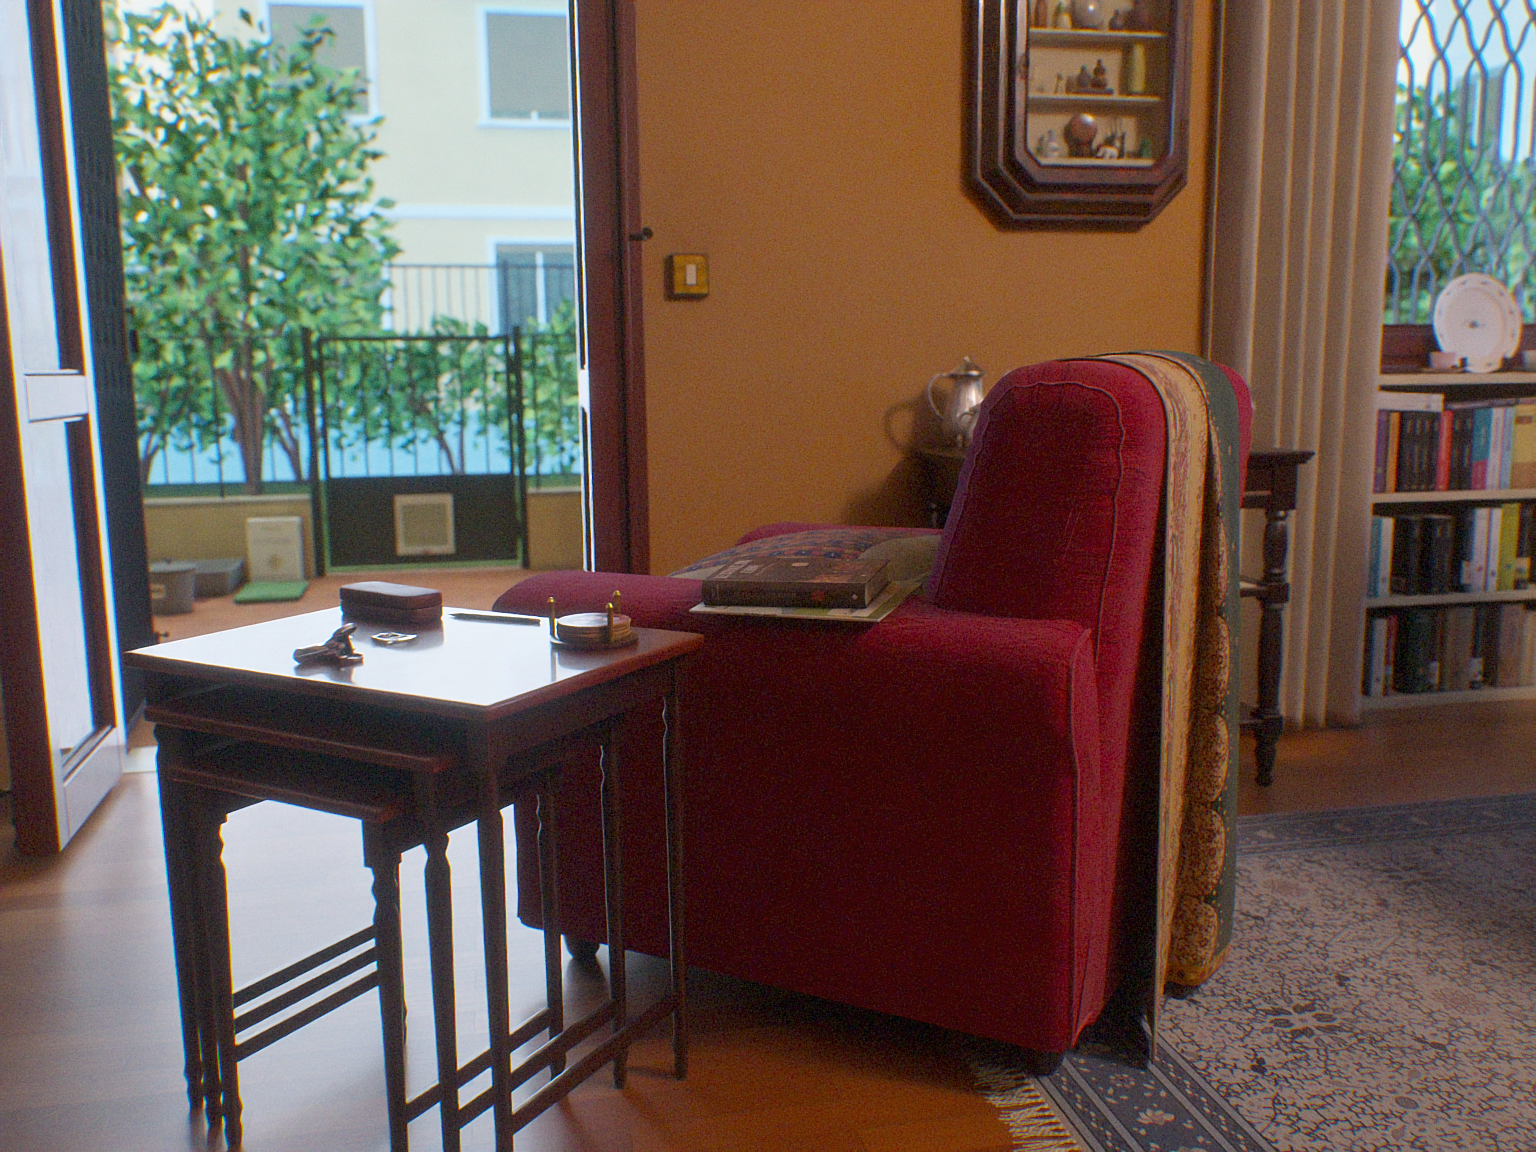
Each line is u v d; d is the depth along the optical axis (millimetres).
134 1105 1661
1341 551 3230
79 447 2818
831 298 2952
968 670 1569
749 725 1760
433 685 1380
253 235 8498
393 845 1375
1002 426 1587
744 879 1806
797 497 3005
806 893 1761
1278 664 2810
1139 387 1552
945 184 2966
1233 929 2130
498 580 5768
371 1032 1838
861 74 2892
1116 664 1592
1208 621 1824
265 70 8466
